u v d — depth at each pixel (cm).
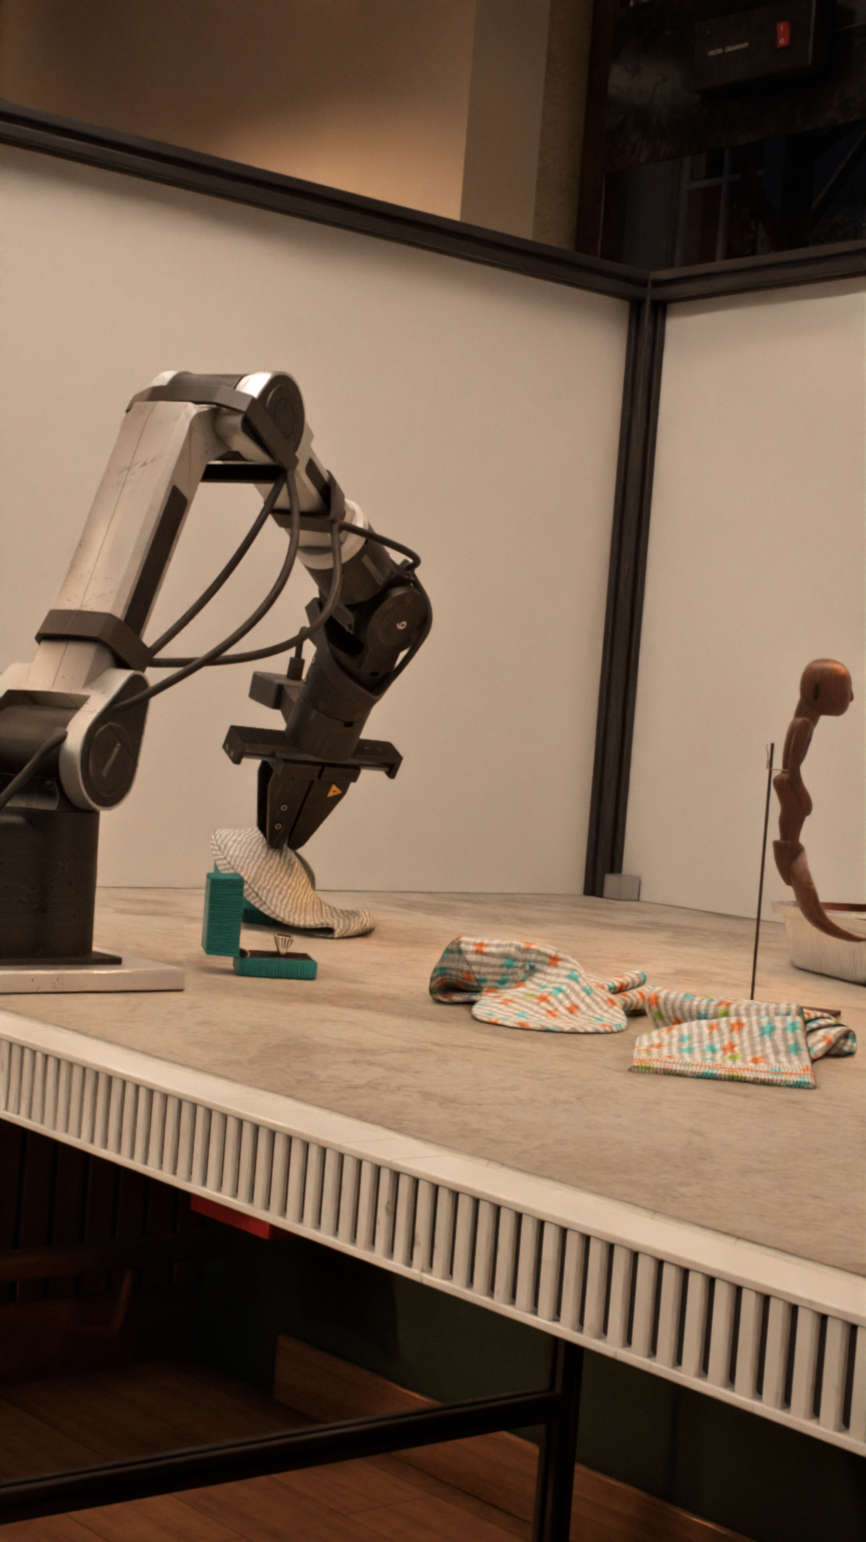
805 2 243.5
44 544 197.6
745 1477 236.1
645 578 240.7
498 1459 263.9
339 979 146.1
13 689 135.9
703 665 233.4
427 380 223.7
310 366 214.5
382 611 165.7
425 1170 87.1
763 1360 73.5
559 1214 81.0
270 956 144.9
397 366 221.2
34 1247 296.5
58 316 197.0
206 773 210.0
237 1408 293.8
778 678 225.1
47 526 197.7
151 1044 112.0
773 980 167.0
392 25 294.0
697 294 233.5
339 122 302.0
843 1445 70.2
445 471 225.9
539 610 235.2
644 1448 247.5
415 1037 121.8
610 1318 78.7
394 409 221.3
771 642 226.0
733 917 226.3
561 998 132.1
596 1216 81.2
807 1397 71.6
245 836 178.4
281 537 213.7
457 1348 272.3
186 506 141.0
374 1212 90.1
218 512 209.0
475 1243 85.1
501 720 232.8
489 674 231.4
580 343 236.4
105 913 178.9
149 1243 292.1
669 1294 76.5
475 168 282.8
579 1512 253.2
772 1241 77.9
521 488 232.5
